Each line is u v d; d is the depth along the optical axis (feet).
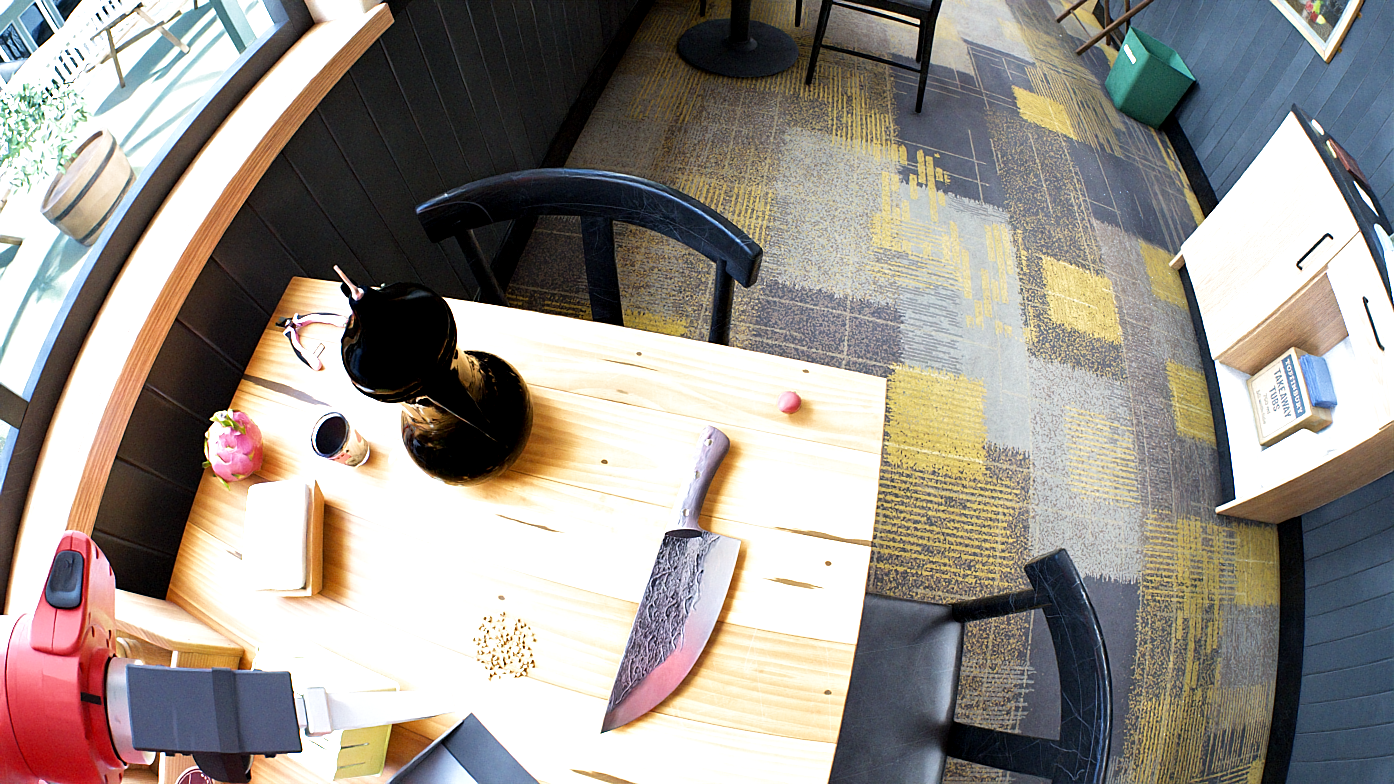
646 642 1.515
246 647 1.504
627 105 6.091
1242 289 3.651
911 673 2.247
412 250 3.464
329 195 2.529
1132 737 3.081
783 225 5.235
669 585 1.579
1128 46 5.743
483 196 2.342
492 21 3.533
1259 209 3.282
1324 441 2.721
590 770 1.387
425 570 1.640
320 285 2.135
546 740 1.425
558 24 4.612
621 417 1.839
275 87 2.034
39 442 1.251
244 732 0.558
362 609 1.582
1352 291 2.041
